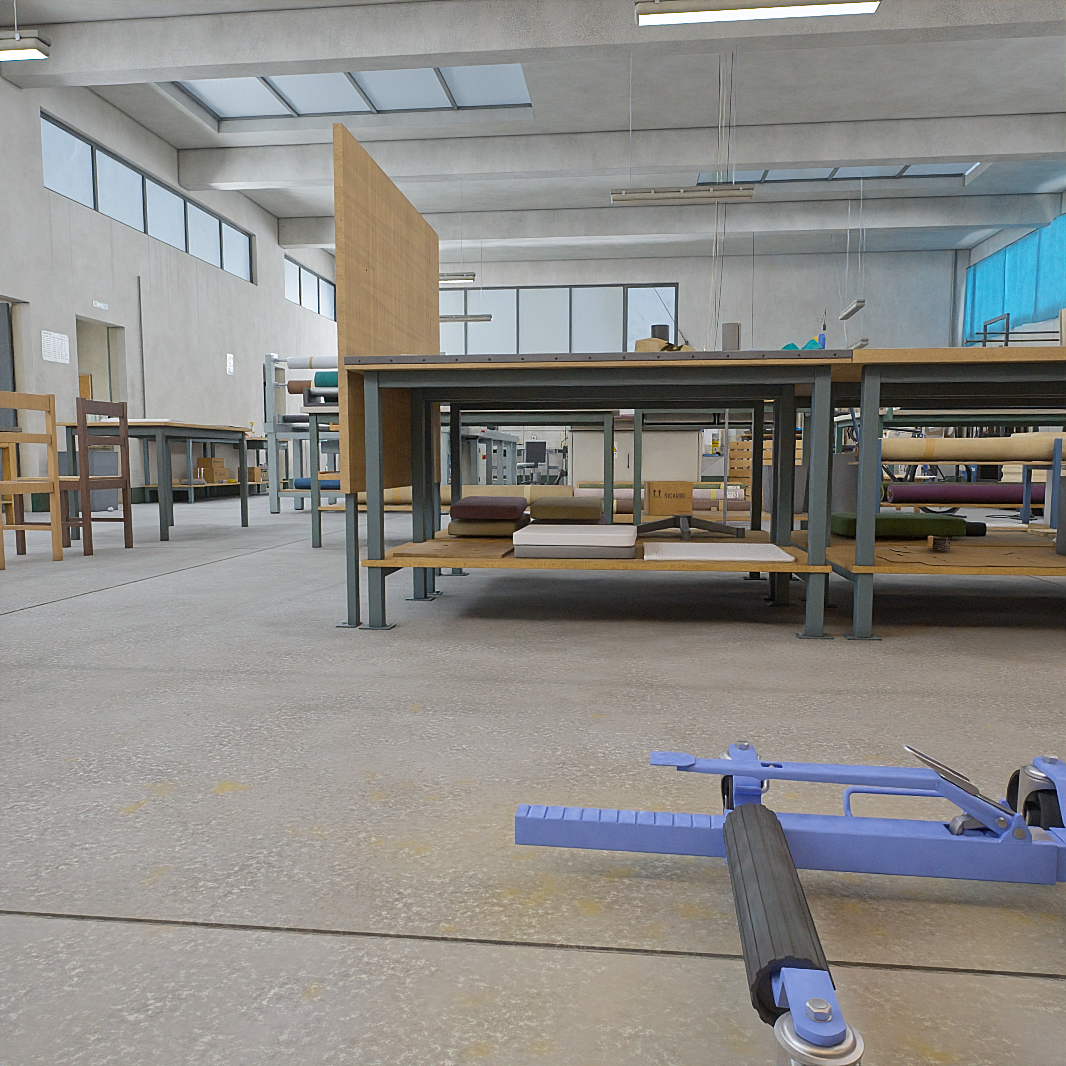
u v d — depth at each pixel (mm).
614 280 17277
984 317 15489
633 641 2509
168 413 11011
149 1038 790
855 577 2555
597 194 13081
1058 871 986
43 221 8645
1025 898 1041
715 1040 787
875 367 2464
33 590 3494
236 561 4482
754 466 3754
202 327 11862
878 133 10225
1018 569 2464
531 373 2579
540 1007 834
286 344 14750
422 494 3212
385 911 1012
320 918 996
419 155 10834
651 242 15981
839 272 16797
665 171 10704
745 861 892
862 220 13338
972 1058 763
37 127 8546
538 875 1099
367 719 1759
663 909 1016
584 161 10622
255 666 2209
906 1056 766
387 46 7626
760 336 17068
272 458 8397
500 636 2580
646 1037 791
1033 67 8846
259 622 2805
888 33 7236
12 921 990
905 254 16635
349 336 2651
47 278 8712
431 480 3349
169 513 6831
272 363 8342
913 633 2621
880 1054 768
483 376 2596
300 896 1047
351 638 2554
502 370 2588
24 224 8376
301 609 3048
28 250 8434
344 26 7651
